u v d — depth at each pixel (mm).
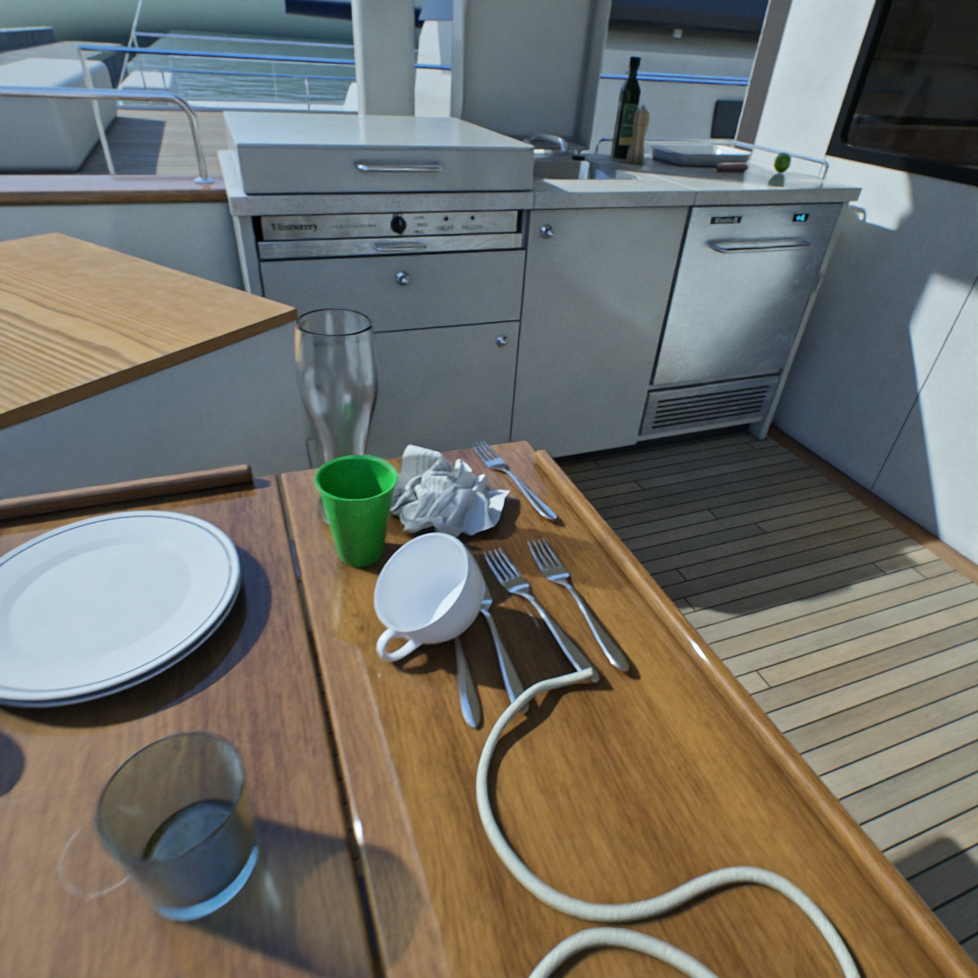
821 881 461
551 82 2081
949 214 1816
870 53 1961
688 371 2116
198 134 1852
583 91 2131
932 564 1894
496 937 417
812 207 1923
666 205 1722
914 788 1299
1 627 576
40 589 619
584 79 2114
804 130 2209
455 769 511
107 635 577
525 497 830
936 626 1683
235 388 1093
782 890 450
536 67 2038
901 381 2033
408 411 1813
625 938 415
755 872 455
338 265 1516
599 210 1678
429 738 532
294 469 1292
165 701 545
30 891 422
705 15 4136
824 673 1531
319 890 432
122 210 1814
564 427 2058
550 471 857
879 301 2057
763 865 467
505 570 711
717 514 2038
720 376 2184
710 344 2084
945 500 1964
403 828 470
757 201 1819
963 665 1577
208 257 1961
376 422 1795
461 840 466
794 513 2067
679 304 1947
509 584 689
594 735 546
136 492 760
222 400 1078
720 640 1599
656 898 443
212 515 754
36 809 465
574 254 1724
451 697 567
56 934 403
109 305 1107
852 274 2130
